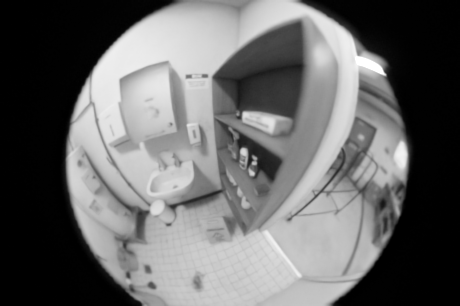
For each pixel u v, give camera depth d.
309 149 0.225
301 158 0.225
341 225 0.758
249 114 0.368
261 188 0.525
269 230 1.014
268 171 0.646
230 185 1.062
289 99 0.342
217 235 0.766
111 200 0.350
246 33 0.282
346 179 1.704
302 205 1.293
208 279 0.460
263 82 0.433
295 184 0.399
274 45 0.133
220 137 0.899
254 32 0.236
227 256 0.738
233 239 0.925
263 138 0.272
